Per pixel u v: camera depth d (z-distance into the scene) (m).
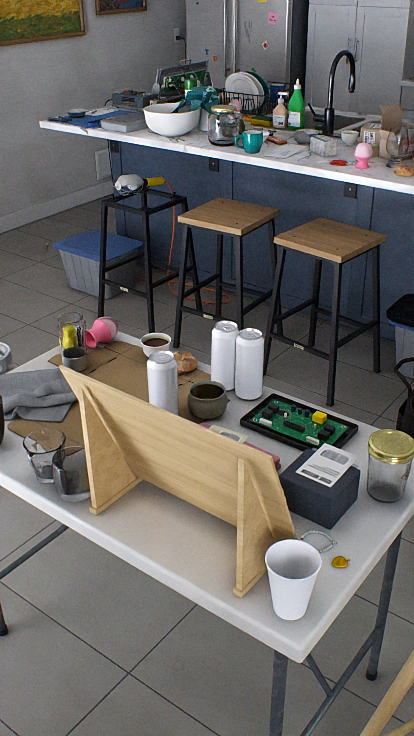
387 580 1.697
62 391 1.742
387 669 1.912
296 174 3.480
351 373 3.257
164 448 1.243
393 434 1.380
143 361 1.881
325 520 1.328
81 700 1.842
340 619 2.062
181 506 1.396
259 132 3.063
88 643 1.998
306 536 1.320
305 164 2.898
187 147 3.195
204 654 1.964
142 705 1.828
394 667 1.917
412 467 1.491
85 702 1.836
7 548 2.322
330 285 3.625
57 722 1.787
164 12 5.557
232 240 3.893
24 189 4.997
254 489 1.115
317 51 5.104
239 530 1.132
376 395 3.095
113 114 3.827
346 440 1.560
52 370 1.793
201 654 1.964
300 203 3.534
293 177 3.498
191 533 1.331
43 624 2.056
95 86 5.228
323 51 5.076
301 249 2.852
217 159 3.709
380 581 2.184
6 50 4.537
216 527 1.344
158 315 3.790
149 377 1.570
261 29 5.044
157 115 3.247
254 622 1.154
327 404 3.027
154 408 1.138
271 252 3.332
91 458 1.316
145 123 3.498
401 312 3.112
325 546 1.297
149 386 1.584
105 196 5.628
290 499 1.363
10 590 2.168
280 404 1.681
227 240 3.903
